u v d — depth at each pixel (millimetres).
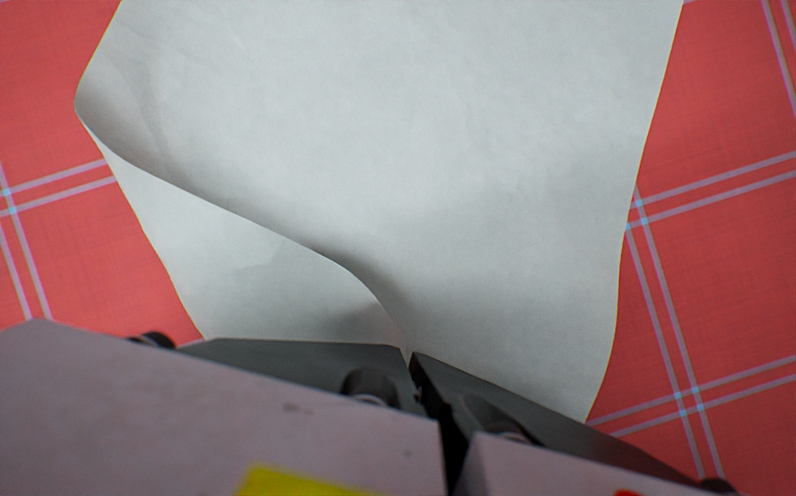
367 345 89
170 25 138
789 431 147
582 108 142
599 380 134
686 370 146
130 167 100
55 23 141
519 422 51
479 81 140
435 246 135
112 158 103
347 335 117
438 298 136
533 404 68
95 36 141
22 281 142
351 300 113
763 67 144
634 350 145
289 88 141
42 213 142
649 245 145
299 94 140
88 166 142
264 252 108
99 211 142
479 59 140
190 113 138
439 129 138
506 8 140
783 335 146
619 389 146
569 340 133
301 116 140
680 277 145
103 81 123
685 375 146
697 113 144
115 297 142
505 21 140
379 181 138
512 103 140
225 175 141
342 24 140
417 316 138
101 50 126
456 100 139
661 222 145
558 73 142
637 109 143
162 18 137
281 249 108
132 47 131
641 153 143
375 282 138
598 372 133
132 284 142
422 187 137
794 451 147
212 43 140
